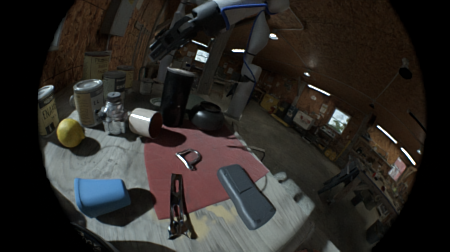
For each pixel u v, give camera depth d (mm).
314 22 956
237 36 3186
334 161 3216
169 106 325
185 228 112
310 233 134
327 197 1356
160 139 289
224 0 137
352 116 3000
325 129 3886
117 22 336
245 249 104
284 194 267
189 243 93
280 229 155
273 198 246
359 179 834
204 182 231
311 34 1286
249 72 565
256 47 481
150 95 501
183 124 410
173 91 307
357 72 1201
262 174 325
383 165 1269
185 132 374
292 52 2525
